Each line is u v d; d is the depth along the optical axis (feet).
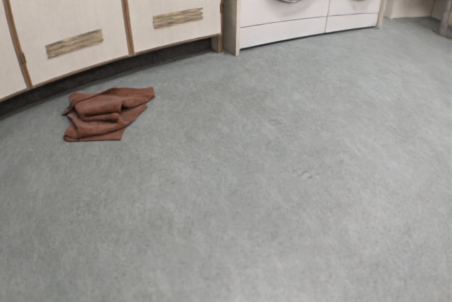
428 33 6.080
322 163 2.305
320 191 2.073
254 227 1.846
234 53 3.924
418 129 2.679
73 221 1.837
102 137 2.544
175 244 1.744
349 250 1.669
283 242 1.750
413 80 3.622
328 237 1.760
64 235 1.739
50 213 1.873
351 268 1.565
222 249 1.720
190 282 1.542
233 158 2.358
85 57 2.963
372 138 2.556
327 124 2.722
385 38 5.084
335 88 3.288
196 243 1.753
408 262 1.535
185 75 3.486
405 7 6.929
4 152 2.381
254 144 2.492
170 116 2.814
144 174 2.214
